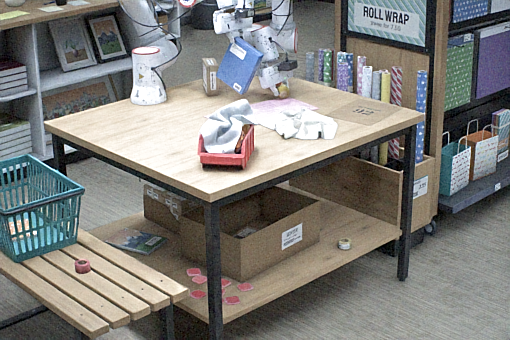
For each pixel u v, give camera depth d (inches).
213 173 116.98
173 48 149.72
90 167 199.39
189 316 140.14
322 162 126.37
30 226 118.26
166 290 112.30
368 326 136.65
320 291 147.07
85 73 199.07
